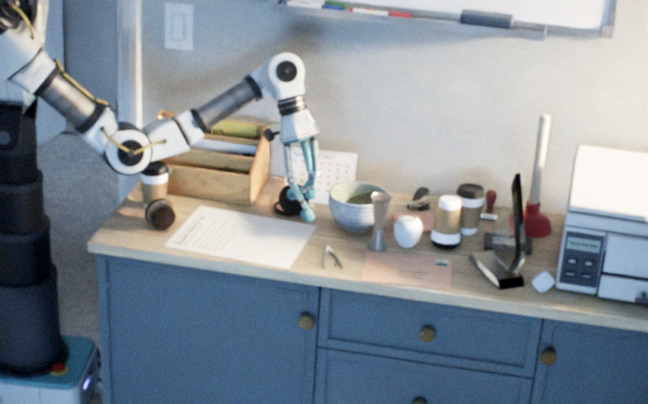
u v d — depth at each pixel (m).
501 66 2.699
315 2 2.688
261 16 2.768
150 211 2.596
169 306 2.596
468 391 2.529
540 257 2.586
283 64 2.445
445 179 2.838
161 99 2.905
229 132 2.831
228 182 2.734
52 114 5.063
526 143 2.761
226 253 2.525
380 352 2.526
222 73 2.845
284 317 2.547
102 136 2.391
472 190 2.633
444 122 2.782
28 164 2.600
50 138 5.085
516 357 2.473
